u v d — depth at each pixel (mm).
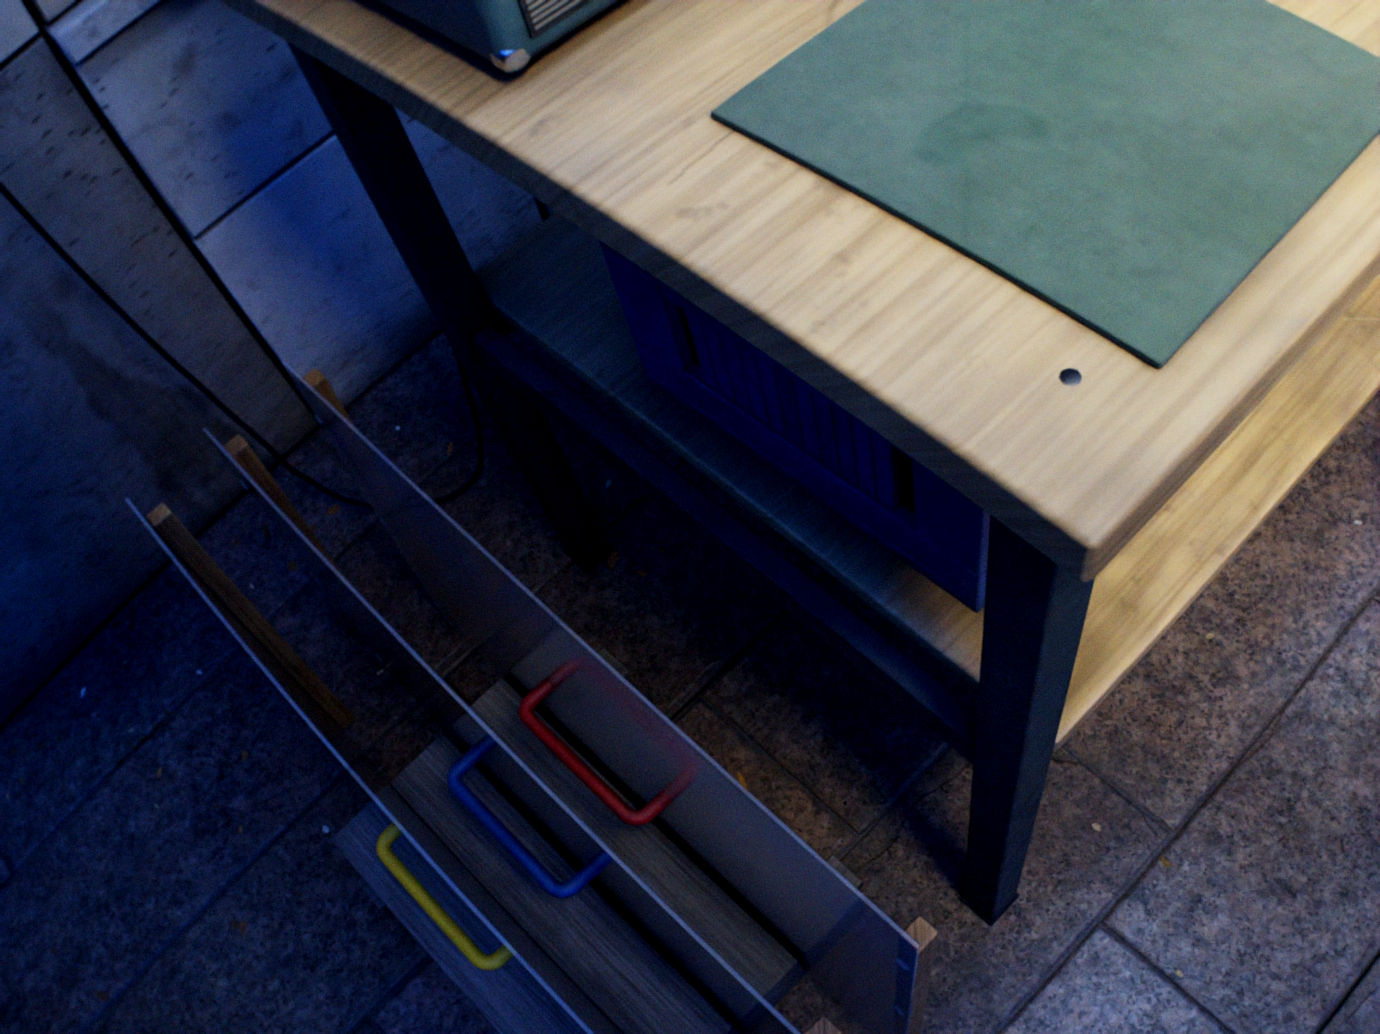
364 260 1249
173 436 1215
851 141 433
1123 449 374
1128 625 742
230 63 962
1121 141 422
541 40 460
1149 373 384
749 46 467
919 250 413
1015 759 673
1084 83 436
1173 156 417
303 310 1231
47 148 885
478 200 1314
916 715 783
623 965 1022
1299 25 445
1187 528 764
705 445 822
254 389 1262
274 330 1219
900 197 419
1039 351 391
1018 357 391
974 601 741
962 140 428
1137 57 441
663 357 790
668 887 1046
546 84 470
